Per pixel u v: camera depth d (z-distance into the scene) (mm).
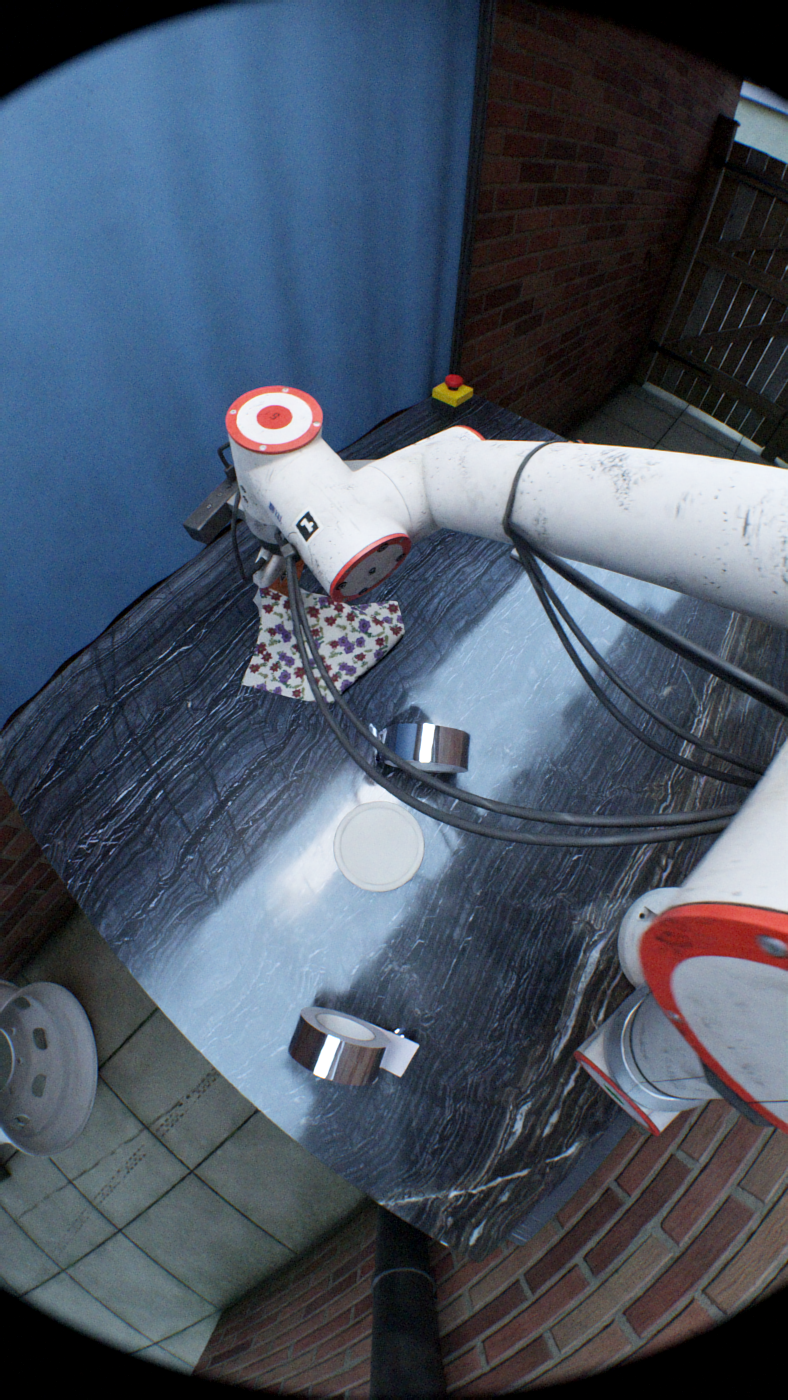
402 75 348
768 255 1497
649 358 2496
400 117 416
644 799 600
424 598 739
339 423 846
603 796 603
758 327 1856
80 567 611
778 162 1015
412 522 357
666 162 1089
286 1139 1048
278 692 666
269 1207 937
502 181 759
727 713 656
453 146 512
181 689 669
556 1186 385
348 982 506
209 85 244
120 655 694
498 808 210
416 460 351
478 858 570
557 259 1152
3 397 374
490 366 1327
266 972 508
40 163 212
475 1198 383
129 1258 777
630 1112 317
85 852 562
